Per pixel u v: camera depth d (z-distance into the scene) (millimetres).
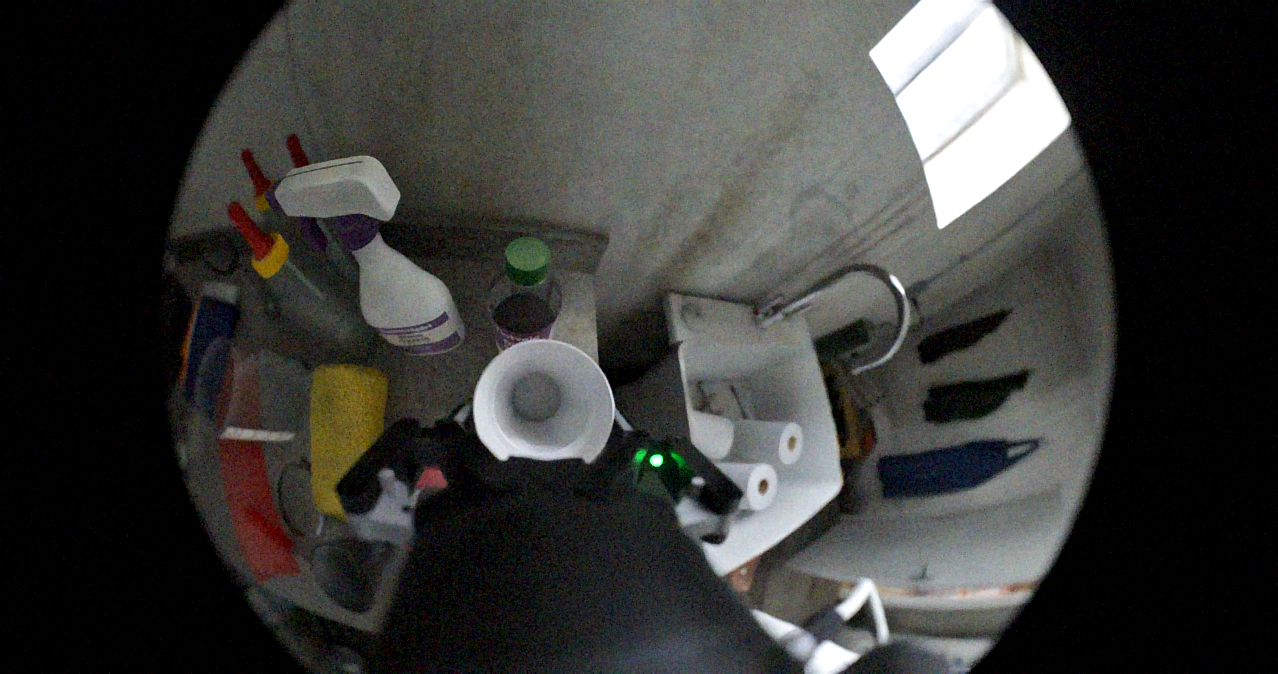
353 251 108
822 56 127
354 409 164
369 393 184
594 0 98
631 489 78
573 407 198
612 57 152
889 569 603
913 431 1187
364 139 138
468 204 280
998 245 351
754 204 344
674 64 161
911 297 657
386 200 98
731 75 169
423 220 258
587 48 140
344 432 149
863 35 86
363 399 175
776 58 143
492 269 359
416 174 211
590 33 127
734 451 782
